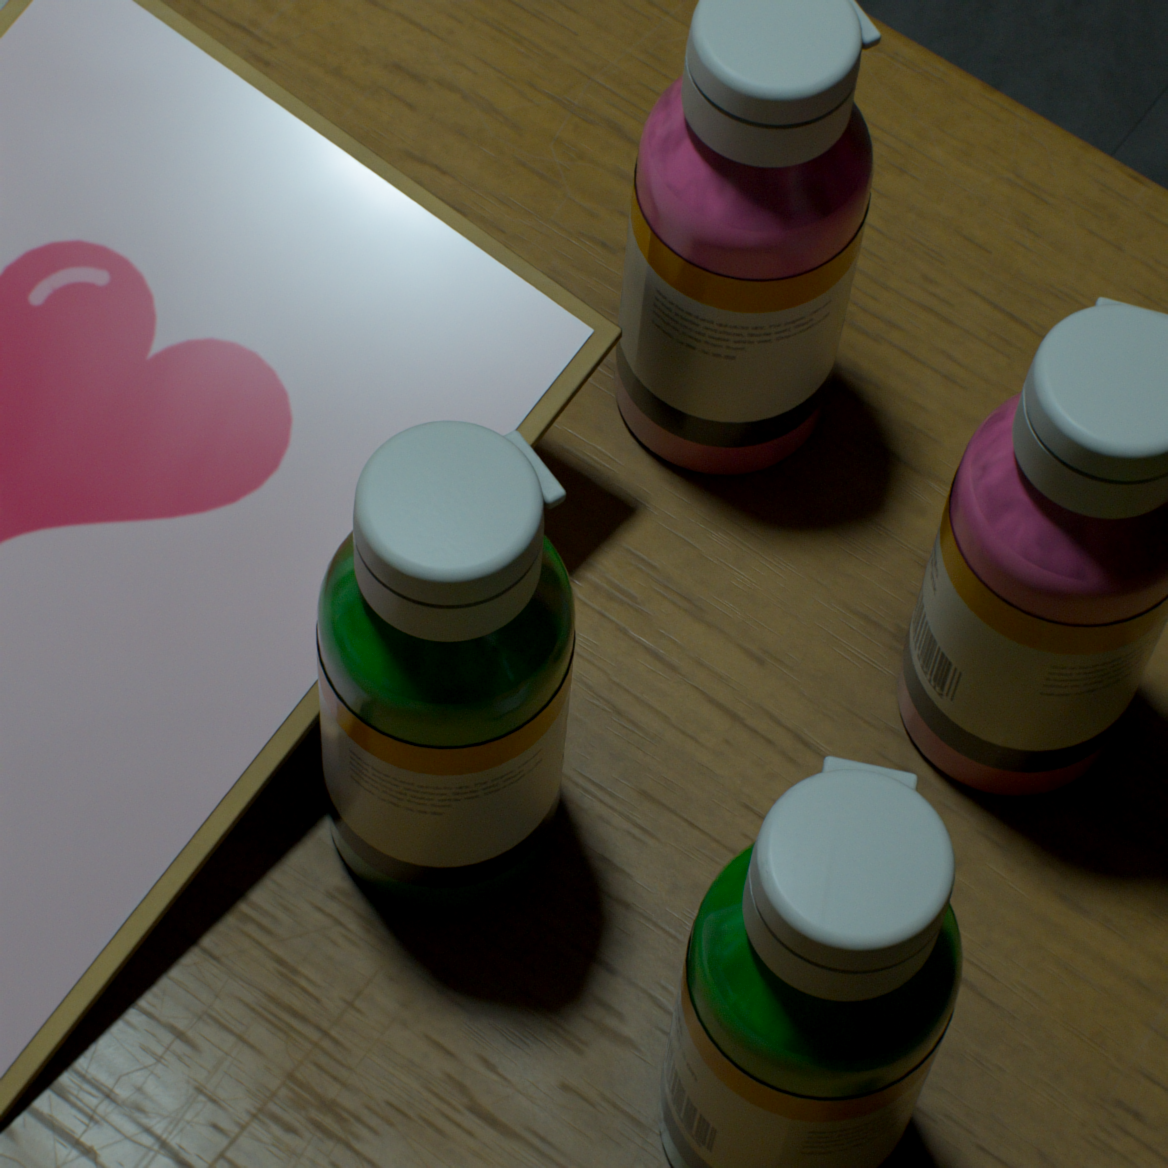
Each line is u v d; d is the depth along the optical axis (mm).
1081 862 487
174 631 471
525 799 451
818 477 519
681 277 472
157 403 480
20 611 473
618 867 483
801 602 507
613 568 508
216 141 491
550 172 546
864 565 511
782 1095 405
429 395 479
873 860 380
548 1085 465
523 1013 470
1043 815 490
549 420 478
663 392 500
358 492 403
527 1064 466
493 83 555
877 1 1595
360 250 485
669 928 478
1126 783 494
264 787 468
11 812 465
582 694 497
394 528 400
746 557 510
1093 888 485
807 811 383
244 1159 457
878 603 507
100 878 463
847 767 391
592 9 565
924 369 530
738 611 506
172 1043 465
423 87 554
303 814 485
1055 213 547
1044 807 491
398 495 402
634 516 513
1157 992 477
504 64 558
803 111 440
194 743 467
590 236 540
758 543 512
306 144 490
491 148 548
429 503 402
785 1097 406
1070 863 486
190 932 474
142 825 464
